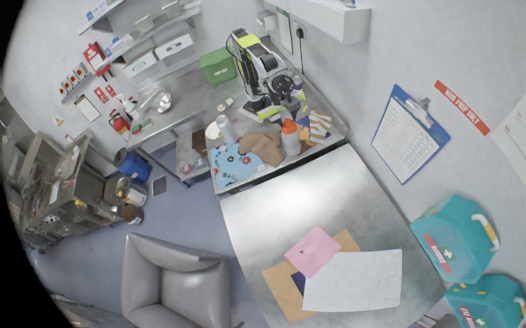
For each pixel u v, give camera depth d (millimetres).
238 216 680
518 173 171
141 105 1212
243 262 555
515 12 101
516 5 92
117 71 1032
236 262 1203
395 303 390
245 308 929
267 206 705
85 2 455
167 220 1415
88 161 1283
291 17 961
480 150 270
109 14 685
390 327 323
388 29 411
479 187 282
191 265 675
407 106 455
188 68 1425
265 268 541
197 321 550
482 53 203
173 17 924
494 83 200
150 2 855
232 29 1396
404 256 511
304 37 905
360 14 428
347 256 550
